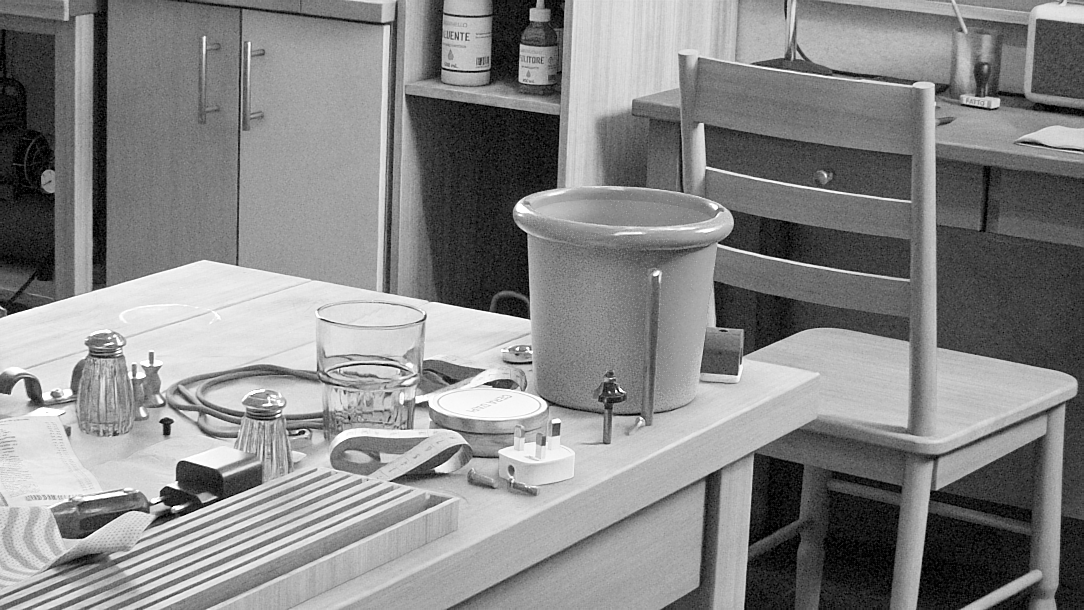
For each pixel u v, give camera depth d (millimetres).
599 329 2029
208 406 2023
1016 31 4034
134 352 2172
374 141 4021
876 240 4220
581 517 1878
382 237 4059
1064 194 3595
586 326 2032
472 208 4211
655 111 3861
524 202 2080
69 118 4245
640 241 1995
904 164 3707
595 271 2016
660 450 1968
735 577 2187
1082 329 4070
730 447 2068
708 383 2148
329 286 2414
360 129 4030
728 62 3287
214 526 1667
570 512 1863
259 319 2291
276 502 1718
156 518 1767
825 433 3364
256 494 1737
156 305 2321
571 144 3874
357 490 1748
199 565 1597
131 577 1578
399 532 1714
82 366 2040
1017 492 4176
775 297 4260
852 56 4181
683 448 1998
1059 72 3875
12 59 4691
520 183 4325
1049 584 3644
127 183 4280
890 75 4154
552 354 2058
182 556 1618
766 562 4221
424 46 4021
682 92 3334
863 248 4234
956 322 4176
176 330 2245
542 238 2027
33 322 2252
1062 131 3686
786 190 3293
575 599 1976
